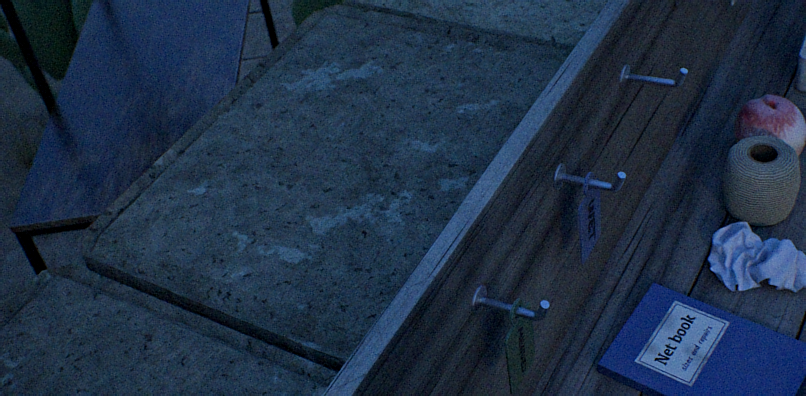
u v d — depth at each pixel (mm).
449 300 832
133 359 933
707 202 1250
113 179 1689
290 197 1069
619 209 1191
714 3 1343
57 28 3293
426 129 1120
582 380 1082
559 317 1093
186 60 1925
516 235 926
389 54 1237
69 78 1938
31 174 1731
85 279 1036
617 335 1101
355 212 1038
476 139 1096
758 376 1037
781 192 1164
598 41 999
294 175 1095
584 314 1147
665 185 1282
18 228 1641
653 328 1101
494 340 942
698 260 1182
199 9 2059
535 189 940
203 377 906
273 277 985
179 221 1068
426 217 1018
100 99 1870
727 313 1102
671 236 1216
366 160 1096
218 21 2014
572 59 983
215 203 1081
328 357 913
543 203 967
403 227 1012
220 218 1061
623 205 1201
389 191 1054
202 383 902
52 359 948
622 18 1037
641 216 1248
